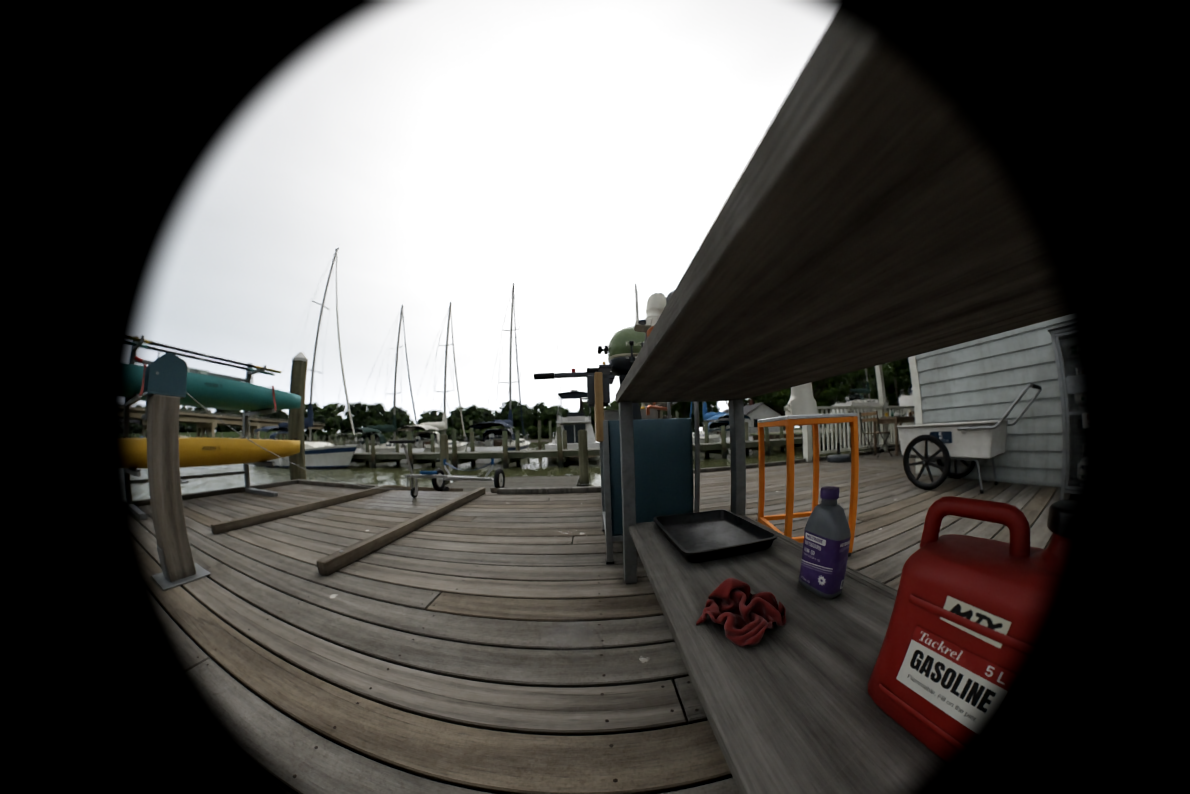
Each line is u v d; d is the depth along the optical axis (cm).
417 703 39.3
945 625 11.7
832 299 22.4
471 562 123.9
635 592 98.8
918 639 14.0
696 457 130.8
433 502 249.9
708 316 29.8
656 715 42.2
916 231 10.0
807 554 47.8
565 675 56.1
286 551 93.4
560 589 102.6
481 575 111.2
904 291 17.4
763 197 11.9
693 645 37.4
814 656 28.1
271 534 107.2
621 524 130.4
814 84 5.2
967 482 136.1
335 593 73.7
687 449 133.2
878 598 35.2
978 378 131.8
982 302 13.6
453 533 165.4
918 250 11.6
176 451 41.6
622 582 107.5
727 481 323.0
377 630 61.3
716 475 375.6
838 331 30.6
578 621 82.0
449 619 75.7
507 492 302.7
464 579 105.7
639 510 131.1
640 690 50.3
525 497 285.3
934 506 18.8
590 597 96.8
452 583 100.9
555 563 127.8
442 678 49.3
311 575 80.5
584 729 39.3
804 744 15.1
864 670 21.6
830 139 6.7
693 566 67.3
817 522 46.4
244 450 163.2
